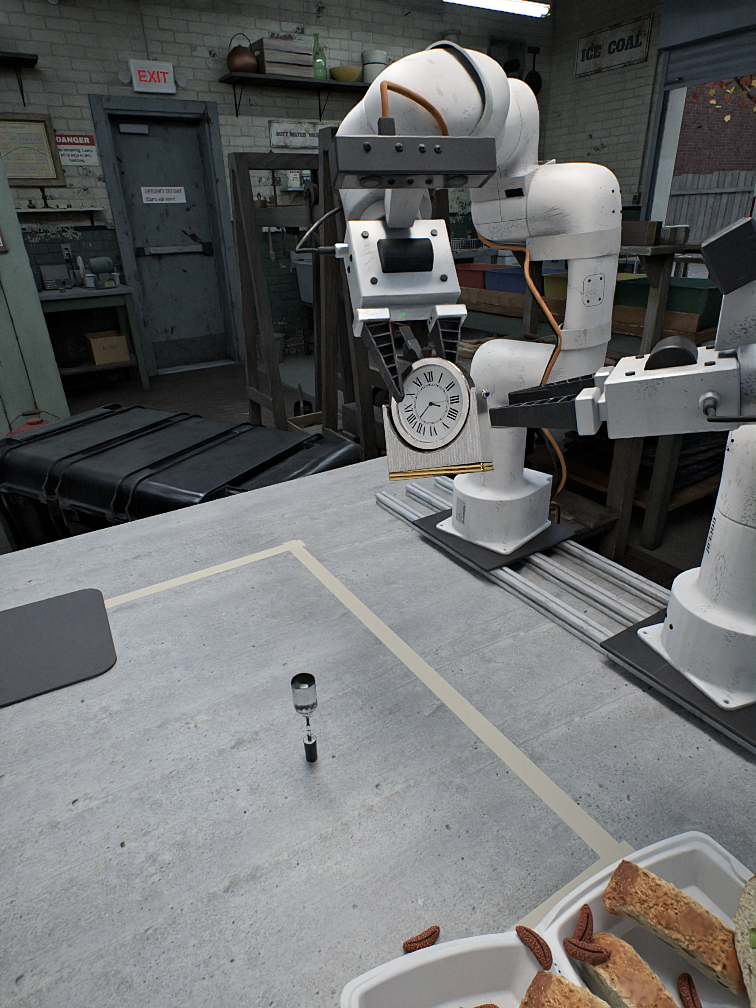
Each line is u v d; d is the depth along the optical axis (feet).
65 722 2.072
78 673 2.274
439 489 3.703
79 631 2.507
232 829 1.690
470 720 2.021
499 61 21.083
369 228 1.676
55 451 6.393
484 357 2.633
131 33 14.823
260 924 1.462
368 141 1.436
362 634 2.452
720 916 1.385
